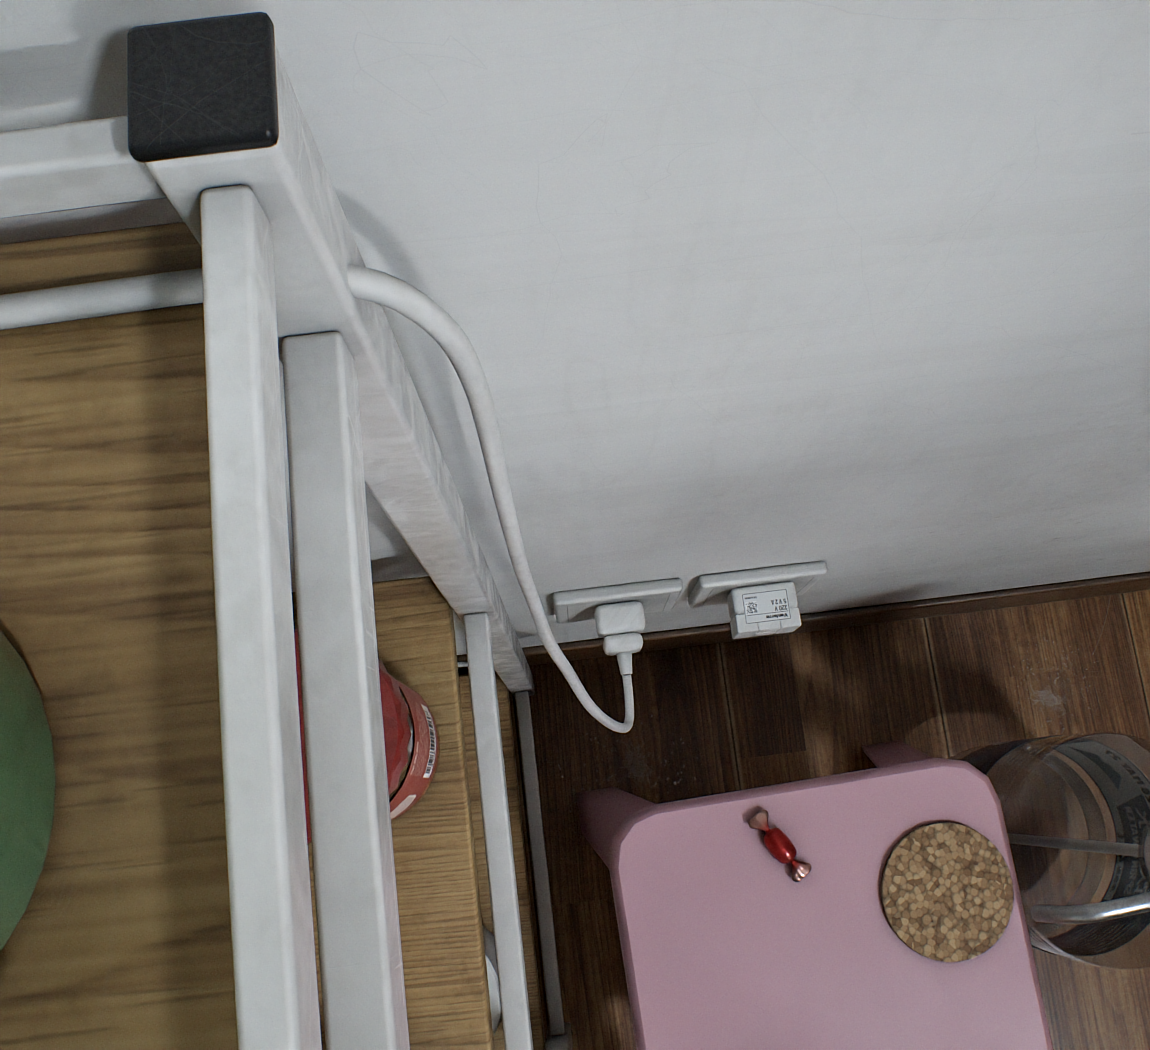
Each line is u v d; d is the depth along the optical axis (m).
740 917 0.716
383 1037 0.185
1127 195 0.273
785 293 0.307
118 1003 0.171
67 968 0.172
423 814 0.507
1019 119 0.233
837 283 0.305
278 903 0.138
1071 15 0.200
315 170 0.181
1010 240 0.291
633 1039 0.950
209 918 0.174
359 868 0.191
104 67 0.183
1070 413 0.456
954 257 0.297
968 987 0.707
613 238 0.265
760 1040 0.699
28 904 0.170
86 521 0.188
